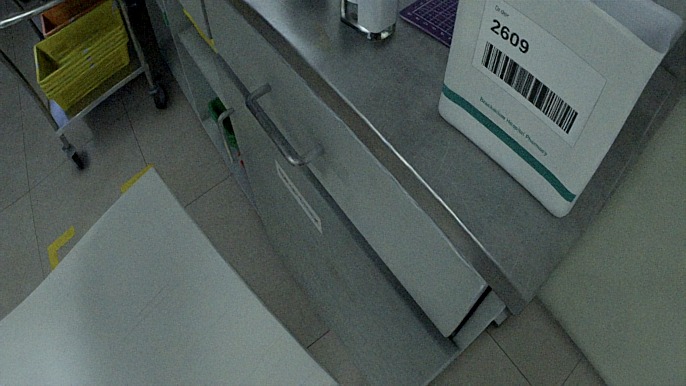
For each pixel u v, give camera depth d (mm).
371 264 470
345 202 451
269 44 411
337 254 578
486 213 276
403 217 346
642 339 800
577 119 213
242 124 695
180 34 1075
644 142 459
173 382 218
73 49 1304
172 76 1649
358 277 545
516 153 274
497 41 231
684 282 634
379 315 554
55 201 1331
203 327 237
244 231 1282
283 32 371
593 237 850
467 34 246
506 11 212
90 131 1510
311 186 518
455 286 325
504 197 282
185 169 1400
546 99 226
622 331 862
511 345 1097
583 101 202
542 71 216
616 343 899
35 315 230
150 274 253
